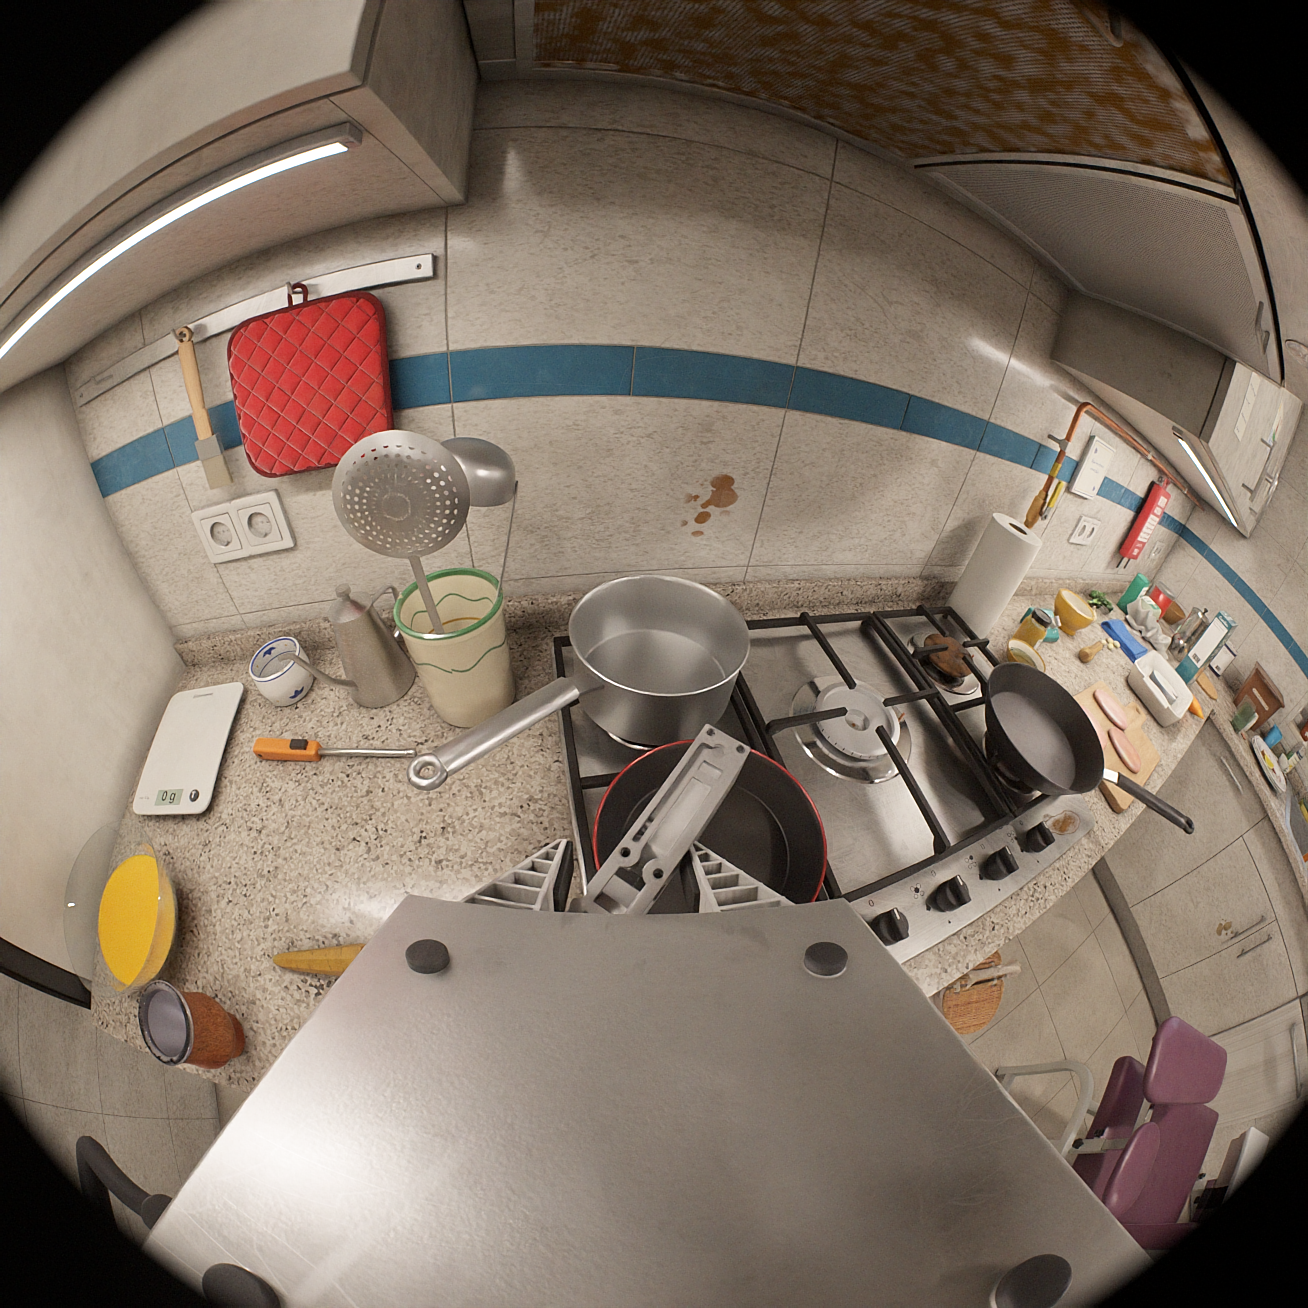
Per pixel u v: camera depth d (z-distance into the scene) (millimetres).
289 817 374
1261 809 444
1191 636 791
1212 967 428
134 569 356
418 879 363
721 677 529
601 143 237
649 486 541
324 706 490
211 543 391
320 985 260
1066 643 790
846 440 546
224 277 200
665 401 465
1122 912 981
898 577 769
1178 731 604
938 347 453
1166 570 1133
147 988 128
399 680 510
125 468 268
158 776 333
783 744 525
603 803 359
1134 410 412
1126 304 260
